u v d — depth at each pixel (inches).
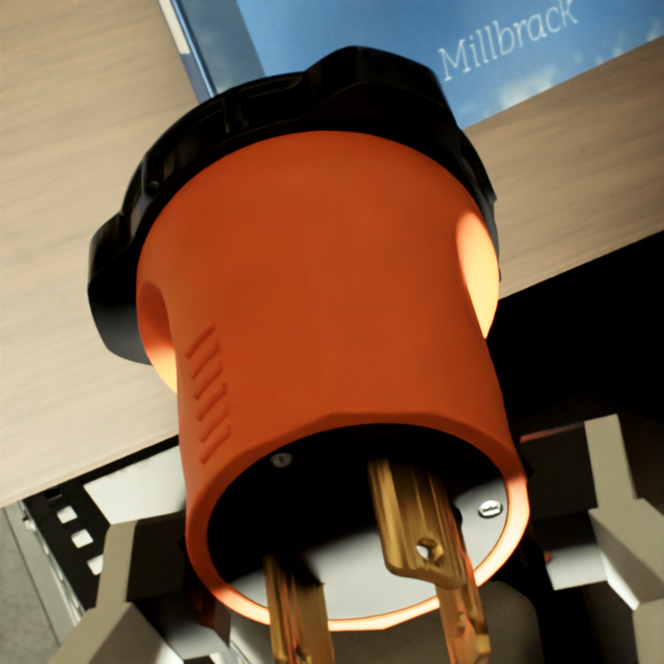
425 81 7.95
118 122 15.30
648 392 33.74
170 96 15.50
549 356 32.96
